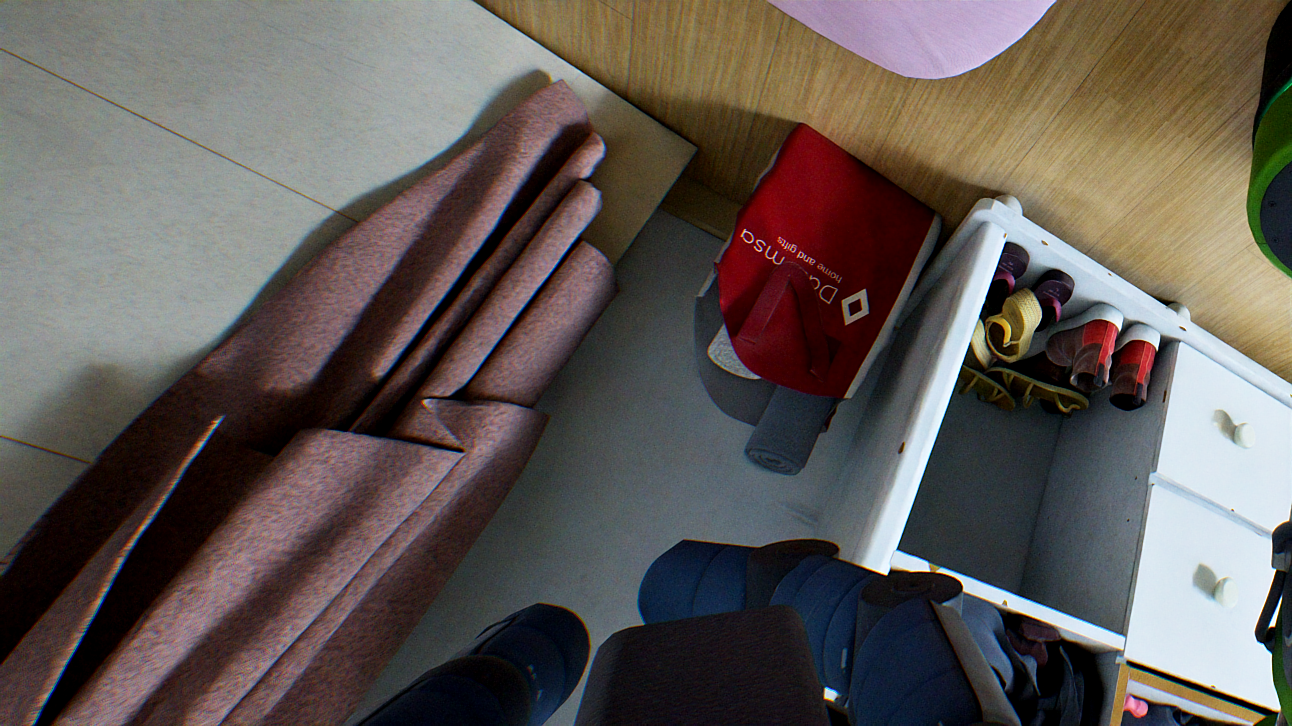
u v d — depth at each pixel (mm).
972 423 1529
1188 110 1053
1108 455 1387
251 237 893
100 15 857
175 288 841
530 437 992
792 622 60
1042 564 1423
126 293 815
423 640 980
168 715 700
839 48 1078
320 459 795
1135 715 1166
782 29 1069
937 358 1055
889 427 1102
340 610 794
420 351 927
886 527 930
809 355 1092
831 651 124
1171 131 1088
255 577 759
